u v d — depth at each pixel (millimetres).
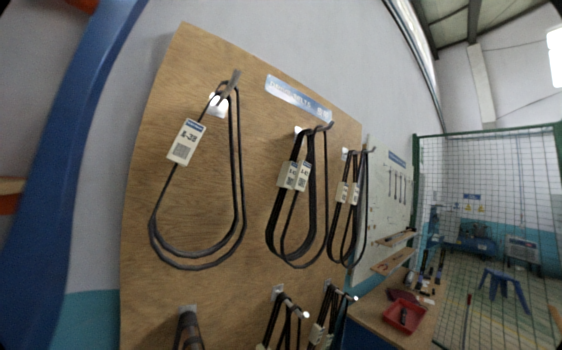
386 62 1386
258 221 511
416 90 2170
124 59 328
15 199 192
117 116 333
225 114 448
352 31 1010
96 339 278
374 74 1180
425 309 759
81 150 255
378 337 660
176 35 358
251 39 549
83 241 283
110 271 313
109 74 286
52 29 242
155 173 349
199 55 399
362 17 1148
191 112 395
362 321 753
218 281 431
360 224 913
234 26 508
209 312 409
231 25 501
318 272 685
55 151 207
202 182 413
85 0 230
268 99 533
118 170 339
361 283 1055
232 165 405
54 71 245
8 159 217
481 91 3964
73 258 267
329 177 721
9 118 217
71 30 256
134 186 322
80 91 225
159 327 326
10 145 218
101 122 311
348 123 819
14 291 181
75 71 217
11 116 218
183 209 385
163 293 344
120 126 339
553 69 3080
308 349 619
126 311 287
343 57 912
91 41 226
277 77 554
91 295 281
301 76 698
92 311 278
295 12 683
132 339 286
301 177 460
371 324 725
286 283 578
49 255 199
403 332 643
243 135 481
